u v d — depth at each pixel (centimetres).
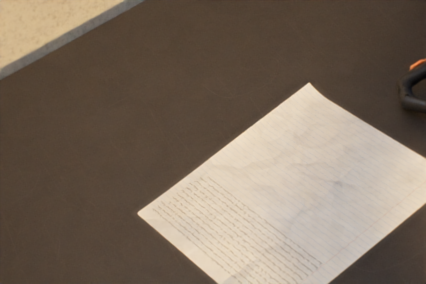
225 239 144.1
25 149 164.3
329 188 147.4
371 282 134.9
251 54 171.1
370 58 165.3
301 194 147.5
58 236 150.1
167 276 141.4
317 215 144.3
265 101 162.5
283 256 140.3
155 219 149.0
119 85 171.4
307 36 171.8
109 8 192.0
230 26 177.2
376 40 168.1
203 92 166.5
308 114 158.7
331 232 141.8
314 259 139.0
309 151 153.2
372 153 150.7
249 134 157.3
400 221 141.1
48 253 148.1
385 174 147.5
